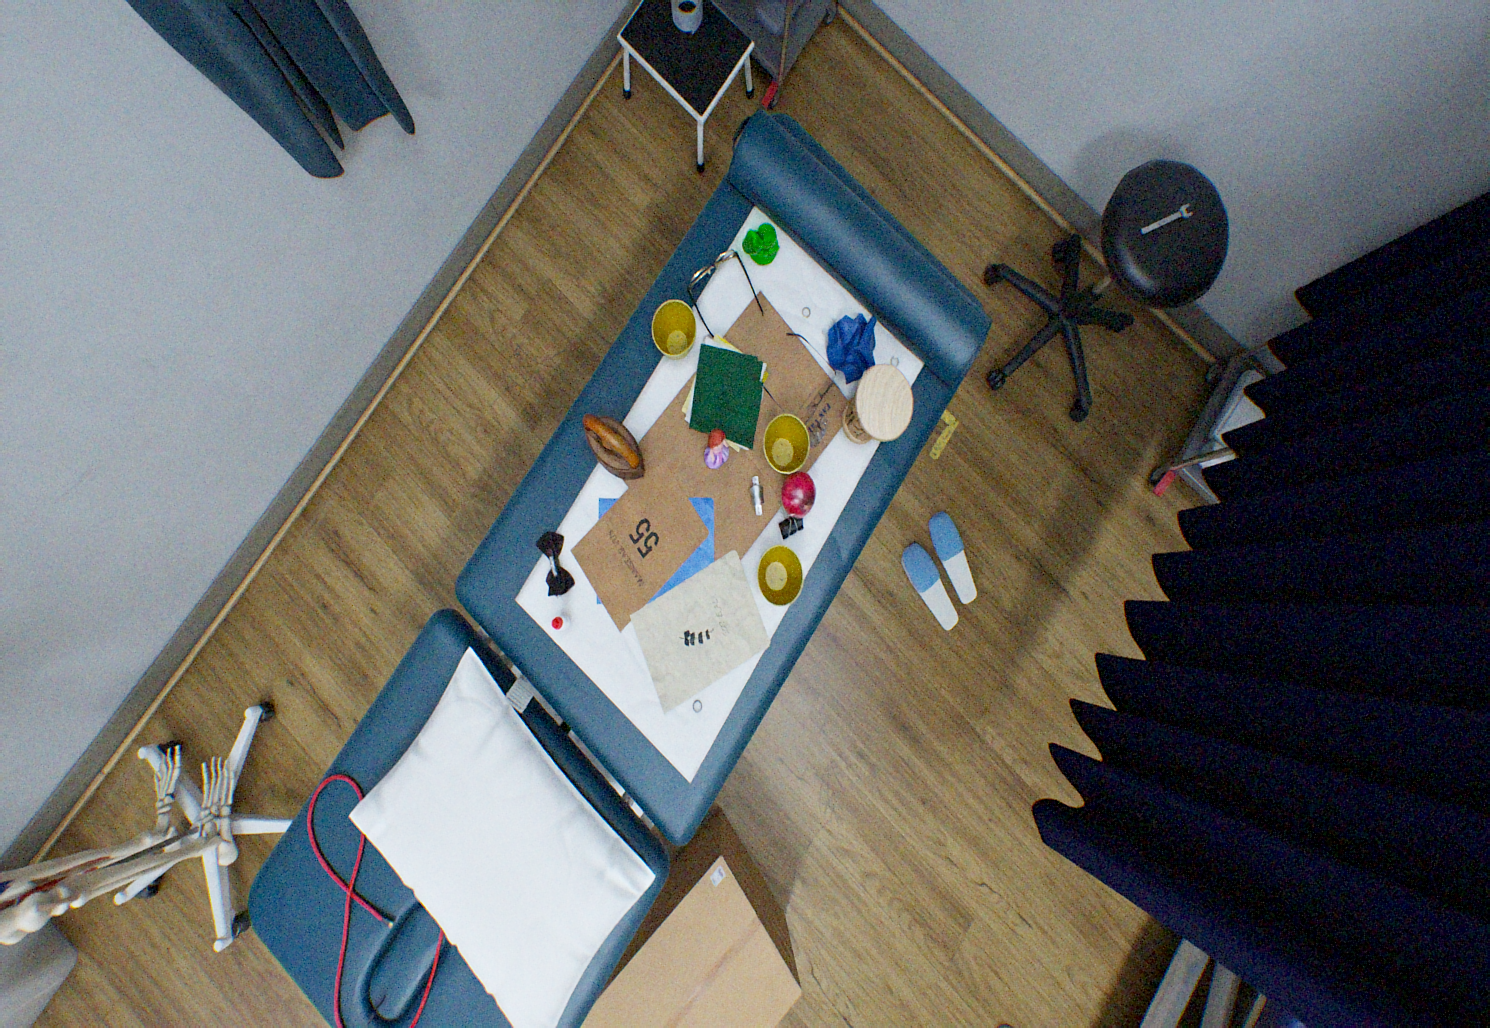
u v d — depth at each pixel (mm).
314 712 1844
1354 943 815
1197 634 1241
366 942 1101
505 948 999
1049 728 1841
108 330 1203
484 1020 1085
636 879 1055
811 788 1820
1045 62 1722
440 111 1584
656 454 1194
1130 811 1183
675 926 1446
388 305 1790
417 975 1098
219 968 1765
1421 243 1295
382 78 1243
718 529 1178
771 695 1159
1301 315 1689
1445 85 1227
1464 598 908
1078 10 1573
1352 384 1305
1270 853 862
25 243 1037
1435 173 1318
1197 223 1428
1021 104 1859
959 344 1153
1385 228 1434
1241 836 905
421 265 1818
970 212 2030
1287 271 1637
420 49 1443
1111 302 1994
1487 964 648
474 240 1949
